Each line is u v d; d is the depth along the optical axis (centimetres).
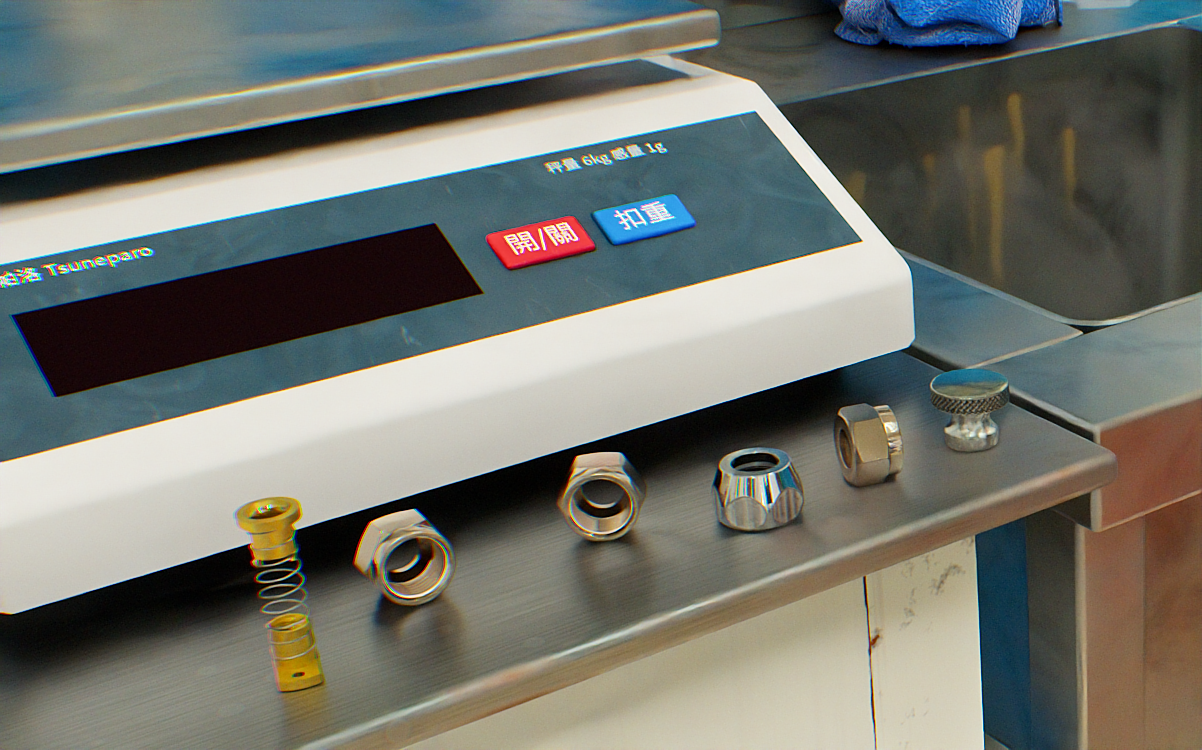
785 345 68.1
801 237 69.9
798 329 68.2
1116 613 73.5
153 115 62.4
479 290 63.7
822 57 115.3
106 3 75.4
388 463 60.1
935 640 69.0
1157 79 123.1
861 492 63.6
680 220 68.4
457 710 53.1
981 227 117.7
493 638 55.4
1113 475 66.4
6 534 53.6
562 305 64.4
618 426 64.8
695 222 68.8
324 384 59.5
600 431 64.4
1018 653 85.7
